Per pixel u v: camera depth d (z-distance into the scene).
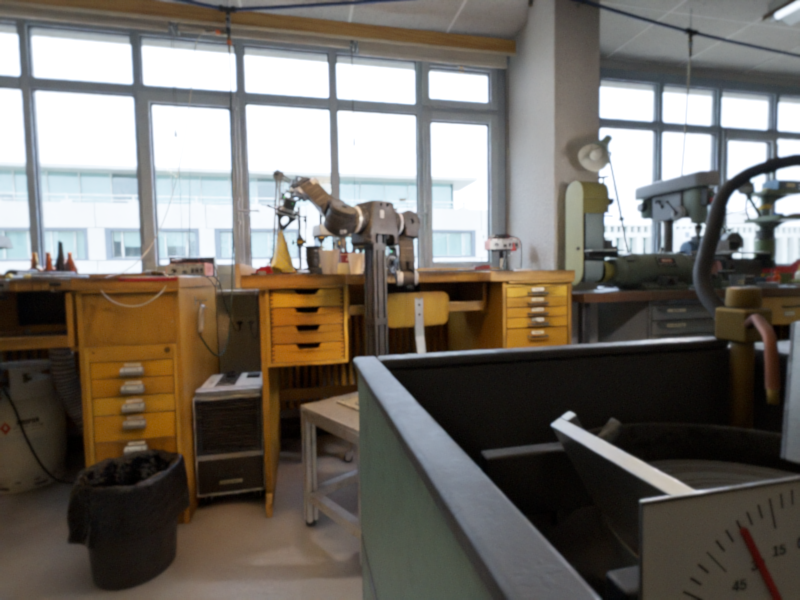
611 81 3.166
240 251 2.607
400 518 0.200
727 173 3.357
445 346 2.869
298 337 1.753
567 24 2.281
